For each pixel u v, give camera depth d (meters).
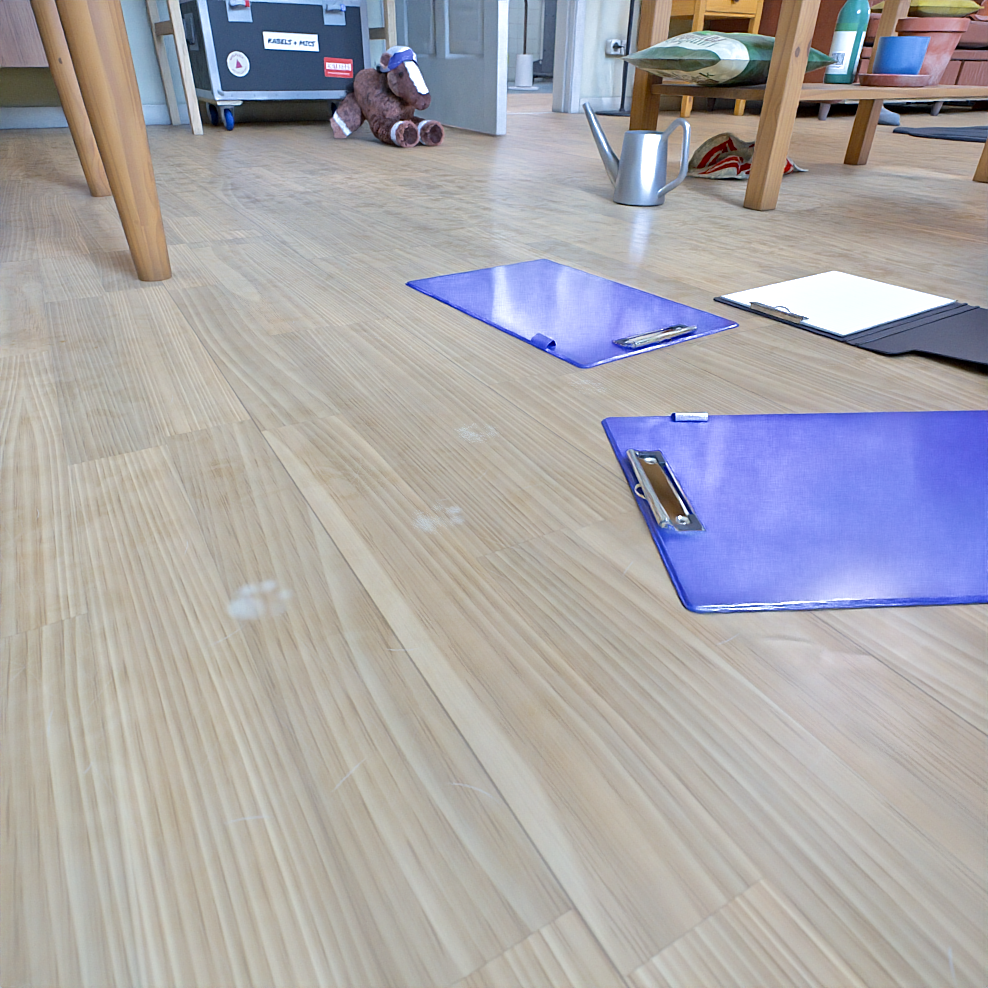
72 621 0.350
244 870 0.244
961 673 0.327
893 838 0.257
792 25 1.182
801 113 3.909
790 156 2.116
